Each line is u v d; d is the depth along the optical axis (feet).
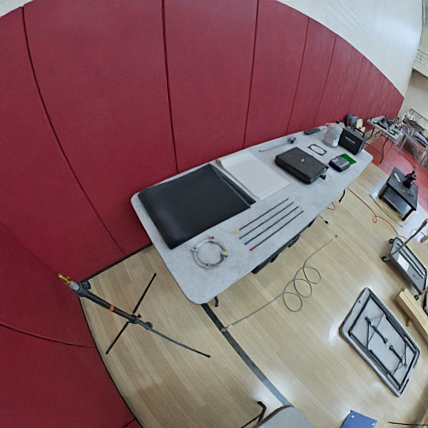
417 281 4.019
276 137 5.483
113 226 4.010
